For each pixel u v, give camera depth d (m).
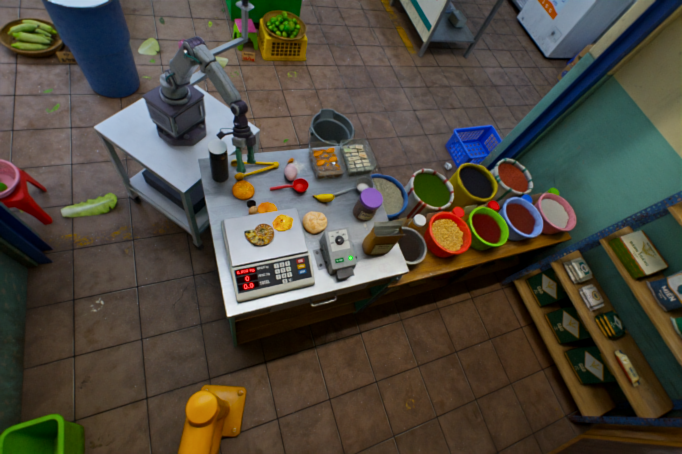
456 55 3.930
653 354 2.035
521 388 2.312
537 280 2.446
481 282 2.612
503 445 2.114
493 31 4.407
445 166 3.043
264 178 1.541
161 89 1.518
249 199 1.475
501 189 2.335
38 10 2.675
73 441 1.490
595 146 2.133
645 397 1.948
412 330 2.295
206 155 1.705
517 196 2.329
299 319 2.028
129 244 2.070
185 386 1.821
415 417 2.053
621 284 2.130
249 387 1.898
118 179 2.234
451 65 3.811
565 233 2.258
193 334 1.942
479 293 2.563
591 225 2.236
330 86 3.147
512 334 2.481
